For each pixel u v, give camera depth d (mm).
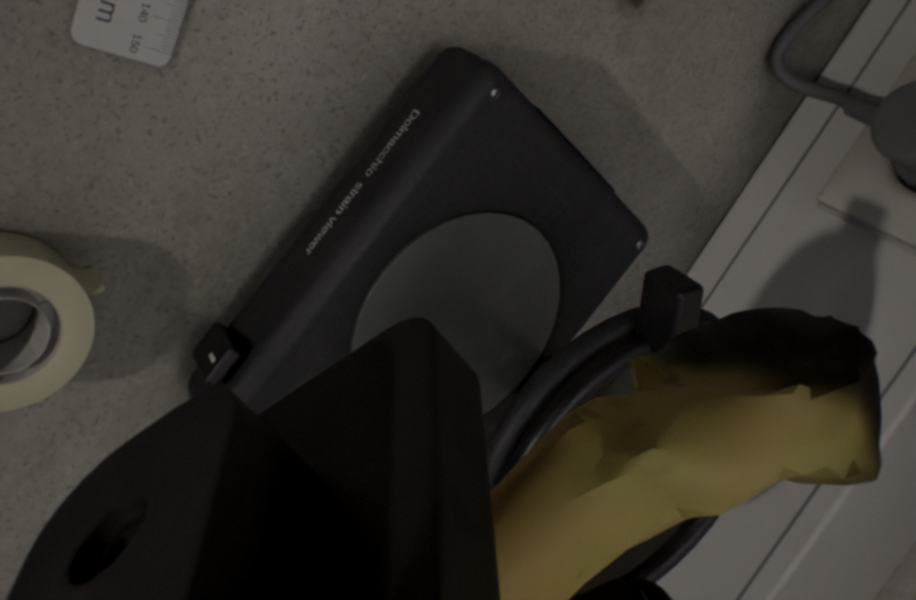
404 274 368
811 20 491
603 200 411
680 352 81
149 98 332
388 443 57
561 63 419
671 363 79
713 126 487
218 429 54
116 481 58
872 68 493
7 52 303
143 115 334
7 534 376
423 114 361
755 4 466
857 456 71
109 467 60
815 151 498
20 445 363
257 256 381
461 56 364
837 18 501
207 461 52
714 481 69
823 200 476
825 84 507
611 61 434
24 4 299
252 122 356
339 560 51
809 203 491
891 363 439
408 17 371
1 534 375
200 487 50
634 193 478
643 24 434
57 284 321
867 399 74
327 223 365
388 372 63
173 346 379
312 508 55
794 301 479
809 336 80
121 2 312
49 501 380
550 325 423
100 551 55
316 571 52
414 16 372
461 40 388
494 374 418
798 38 492
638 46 438
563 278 418
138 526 54
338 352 371
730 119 492
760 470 69
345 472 57
